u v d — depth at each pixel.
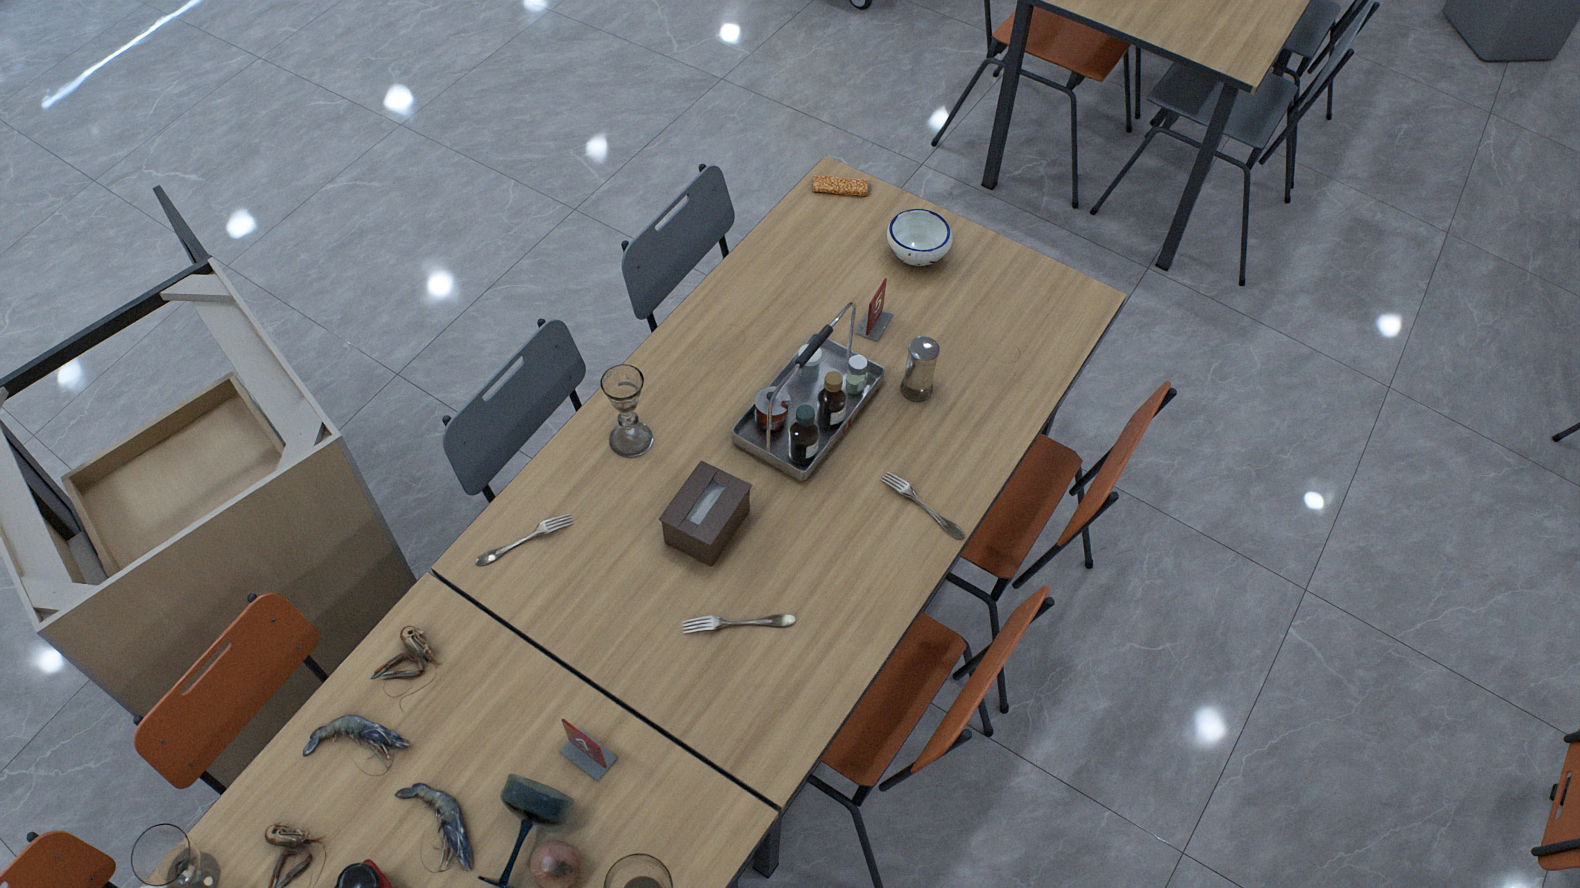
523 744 1.782
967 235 2.383
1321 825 2.398
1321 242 3.405
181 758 1.821
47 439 3.073
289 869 1.657
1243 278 3.280
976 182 3.558
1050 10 2.876
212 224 3.542
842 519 2.002
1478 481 2.897
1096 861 2.380
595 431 2.118
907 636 2.206
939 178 3.569
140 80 4.009
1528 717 2.514
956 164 3.606
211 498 2.501
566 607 1.917
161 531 2.454
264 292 3.363
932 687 2.148
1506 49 3.897
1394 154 3.644
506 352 3.204
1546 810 2.383
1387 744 2.496
